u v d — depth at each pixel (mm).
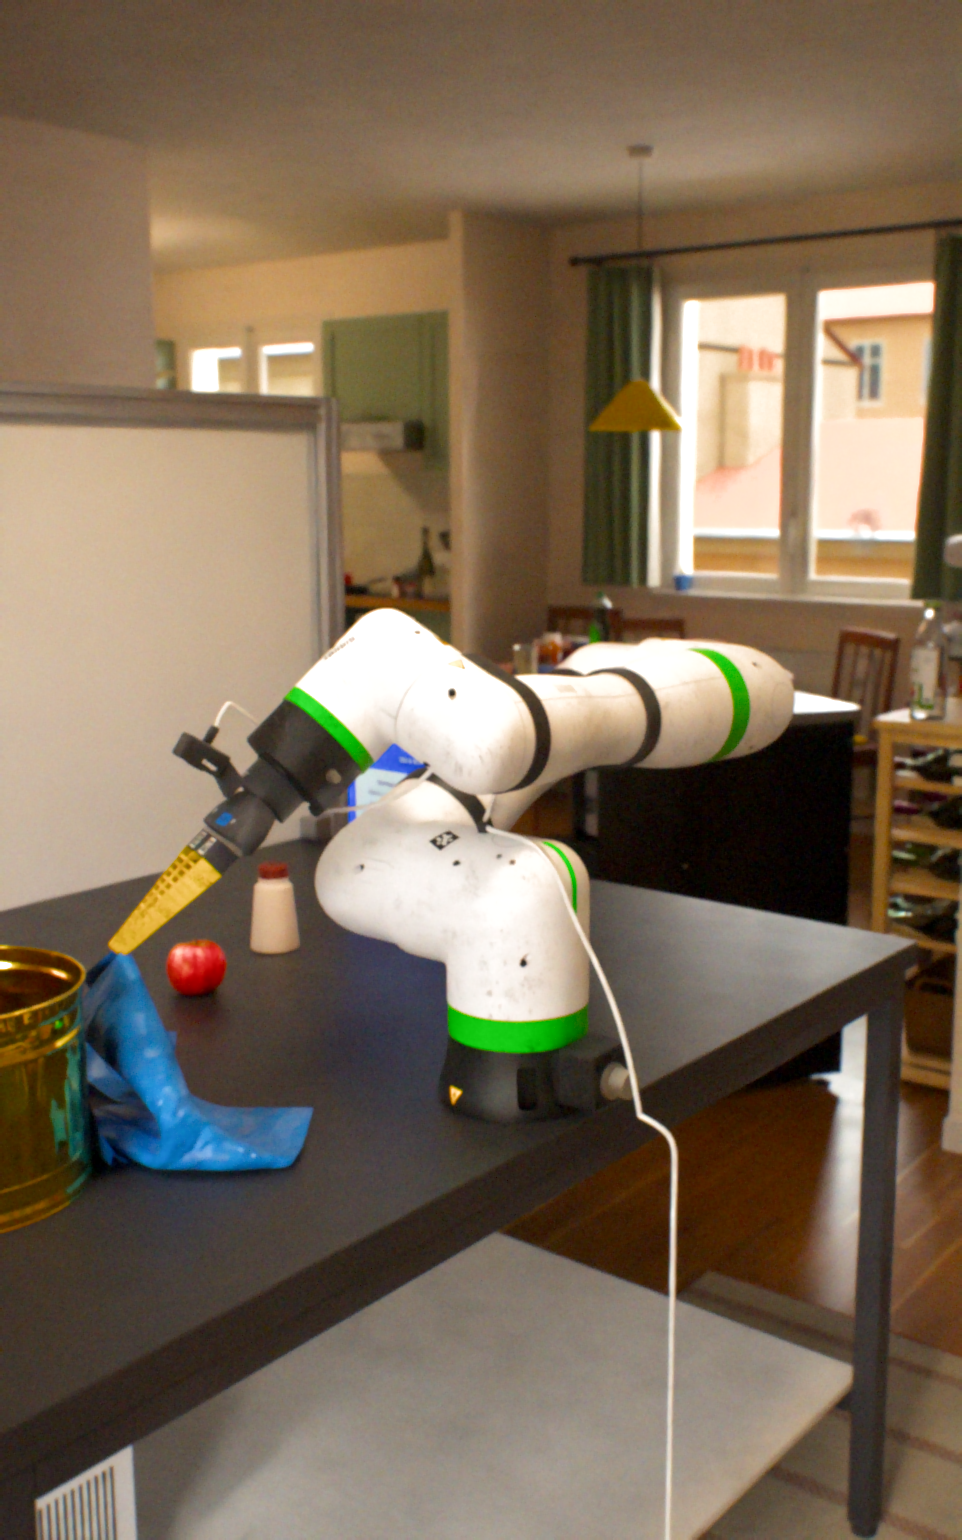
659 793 3592
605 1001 1799
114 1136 1389
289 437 2504
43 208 4875
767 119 4821
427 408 7055
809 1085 3776
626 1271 2896
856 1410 2137
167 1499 1893
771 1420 2047
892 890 3764
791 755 3573
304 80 4327
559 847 1468
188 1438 2013
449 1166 1371
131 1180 1345
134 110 4673
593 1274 2423
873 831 6401
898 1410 2455
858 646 5977
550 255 6946
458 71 4236
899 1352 2619
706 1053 1638
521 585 7042
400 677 1429
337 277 7707
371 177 5733
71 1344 1091
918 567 5916
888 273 6024
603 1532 1831
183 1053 1642
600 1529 1836
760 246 6339
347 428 7186
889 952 1980
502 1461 1964
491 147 5217
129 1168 1369
